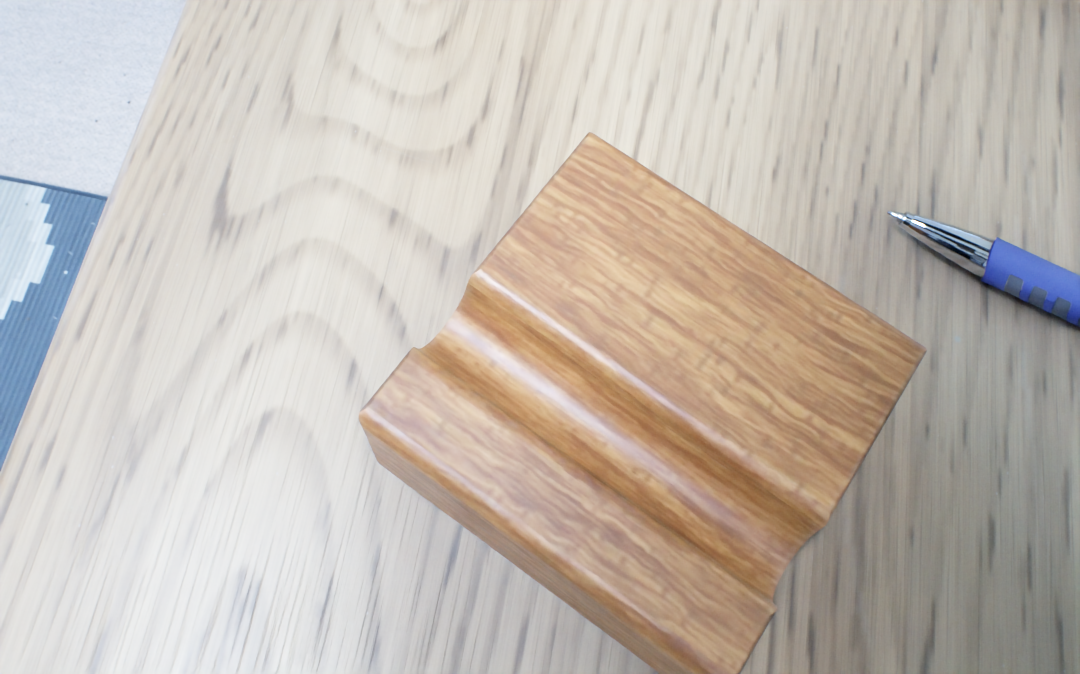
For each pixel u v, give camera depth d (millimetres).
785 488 148
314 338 189
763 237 204
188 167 201
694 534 152
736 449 150
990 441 190
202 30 214
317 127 207
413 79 213
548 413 159
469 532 177
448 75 214
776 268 162
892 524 183
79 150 1036
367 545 175
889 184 211
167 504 176
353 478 179
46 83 1064
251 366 186
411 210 201
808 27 225
